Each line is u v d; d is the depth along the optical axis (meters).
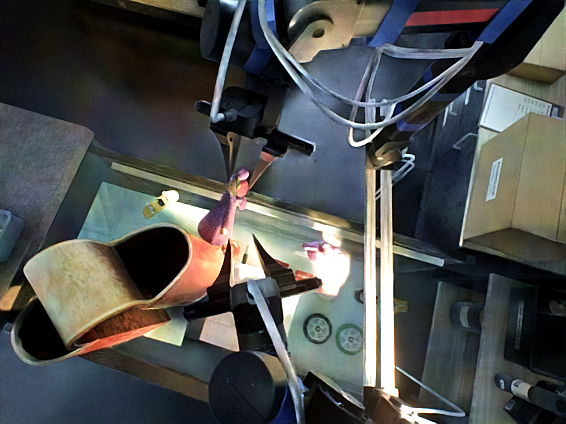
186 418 1.487
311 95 0.340
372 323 0.665
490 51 0.363
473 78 0.433
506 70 0.397
